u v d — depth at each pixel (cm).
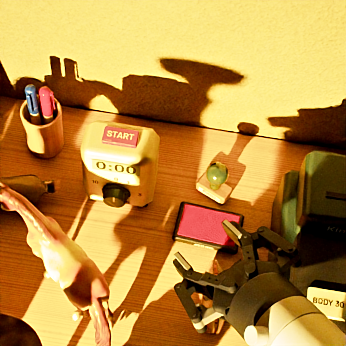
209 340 95.8
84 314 91.3
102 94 109.5
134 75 104.5
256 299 73.3
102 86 107.8
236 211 105.4
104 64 103.4
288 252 79.7
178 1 90.5
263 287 74.0
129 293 98.5
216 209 104.0
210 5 90.3
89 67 104.5
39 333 95.2
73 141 109.9
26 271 99.3
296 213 92.3
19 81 110.0
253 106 106.4
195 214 103.3
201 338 95.9
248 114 108.2
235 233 84.8
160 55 99.8
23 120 101.1
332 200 88.1
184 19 93.1
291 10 88.9
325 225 87.5
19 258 100.2
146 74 103.8
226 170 101.5
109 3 92.7
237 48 96.2
